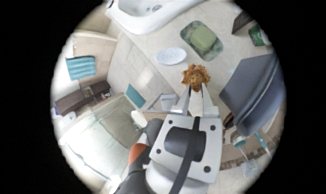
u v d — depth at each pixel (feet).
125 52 3.024
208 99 0.247
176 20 0.287
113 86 5.173
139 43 0.492
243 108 0.186
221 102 0.582
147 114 2.050
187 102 0.346
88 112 1.894
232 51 0.285
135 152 0.934
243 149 0.511
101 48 1.887
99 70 3.203
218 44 0.294
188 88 0.386
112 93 5.281
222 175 0.426
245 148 0.484
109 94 5.143
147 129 1.835
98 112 2.451
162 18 0.258
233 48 0.264
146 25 0.316
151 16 0.248
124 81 4.351
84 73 1.756
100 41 1.403
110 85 5.290
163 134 0.203
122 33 2.183
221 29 0.209
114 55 3.284
